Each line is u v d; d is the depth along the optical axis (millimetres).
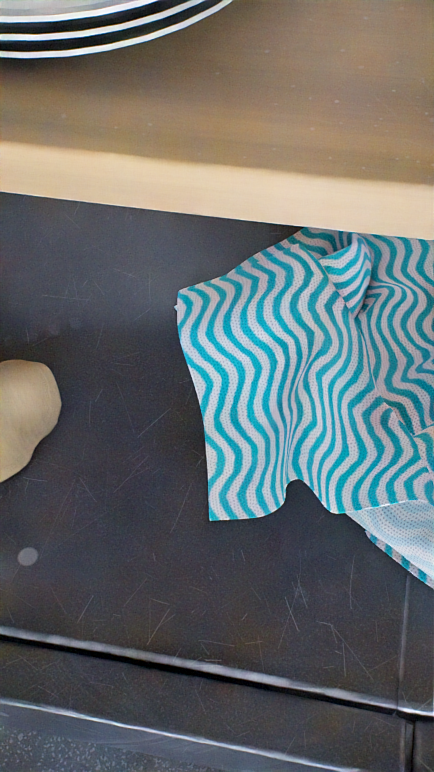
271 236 624
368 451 492
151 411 544
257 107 355
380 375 549
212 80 365
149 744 458
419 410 523
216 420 533
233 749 435
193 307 545
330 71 365
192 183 344
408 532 462
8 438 531
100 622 469
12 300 600
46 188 362
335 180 330
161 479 516
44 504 510
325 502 473
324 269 540
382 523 471
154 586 479
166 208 357
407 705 440
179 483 514
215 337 533
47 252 624
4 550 495
